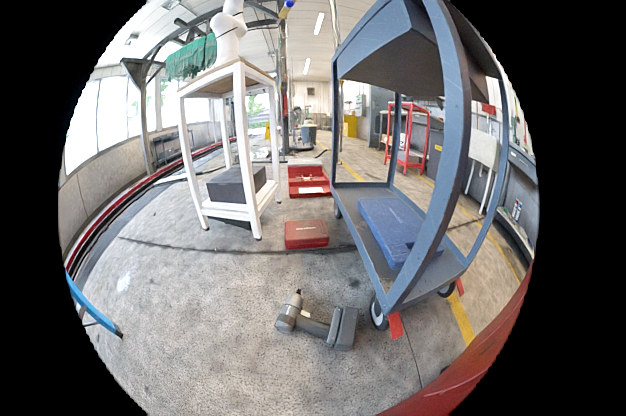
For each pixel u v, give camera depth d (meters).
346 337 0.315
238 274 0.595
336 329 0.344
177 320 0.360
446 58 0.063
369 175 1.624
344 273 0.591
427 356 0.213
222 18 0.282
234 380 0.239
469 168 1.183
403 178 1.582
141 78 1.280
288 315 0.395
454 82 0.073
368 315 0.420
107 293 0.242
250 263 0.651
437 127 1.531
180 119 0.476
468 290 0.325
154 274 0.509
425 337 0.277
